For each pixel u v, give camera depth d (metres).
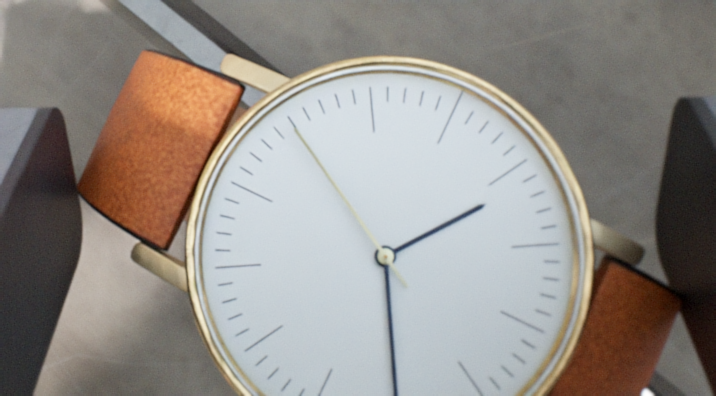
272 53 0.156
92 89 0.157
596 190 0.151
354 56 0.155
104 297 0.154
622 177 0.150
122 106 0.120
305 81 0.103
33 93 0.158
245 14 0.157
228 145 0.104
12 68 0.158
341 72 0.103
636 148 0.151
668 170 0.115
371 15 0.155
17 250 0.105
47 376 0.154
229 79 0.108
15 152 0.110
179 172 0.108
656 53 0.151
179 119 0.109
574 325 0.099
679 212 0.112
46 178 0.116
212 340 0.102
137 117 0.114
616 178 0.150
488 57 0.153
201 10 0.158
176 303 0.153
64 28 0.158
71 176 0.126
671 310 0.108
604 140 0.151
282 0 0.157
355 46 0.155
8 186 0.105
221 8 0.157
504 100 0.101
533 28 0.153
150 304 0.154
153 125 0.111
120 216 0.110
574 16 0.153
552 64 0.152
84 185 0.120
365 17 0.155
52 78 0.157
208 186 0.103
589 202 0.151
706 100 0.108
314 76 0.103
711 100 0.108
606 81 0.152
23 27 0.158
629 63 0.151
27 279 0.108
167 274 0.105
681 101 0.110
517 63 0.153
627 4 0.152
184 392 0.152
